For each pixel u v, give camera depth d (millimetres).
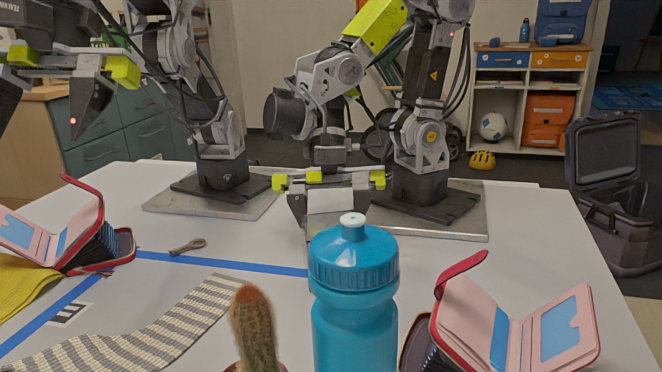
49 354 492
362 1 3530
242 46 4013
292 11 3784
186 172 1032
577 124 2115
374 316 354
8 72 460
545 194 861
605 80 6177
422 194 769
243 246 717
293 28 3838
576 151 2134
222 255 694
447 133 3382
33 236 671
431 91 715
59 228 795
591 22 3288
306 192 672
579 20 3067
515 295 581
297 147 3890
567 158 2148
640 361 473
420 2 645
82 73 443
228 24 3847
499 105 3660
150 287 623
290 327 539
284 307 574
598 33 3292
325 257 333
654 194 2236
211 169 862
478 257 424
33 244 653
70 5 460
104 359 493
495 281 610
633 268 1989
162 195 881
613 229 1975
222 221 800
